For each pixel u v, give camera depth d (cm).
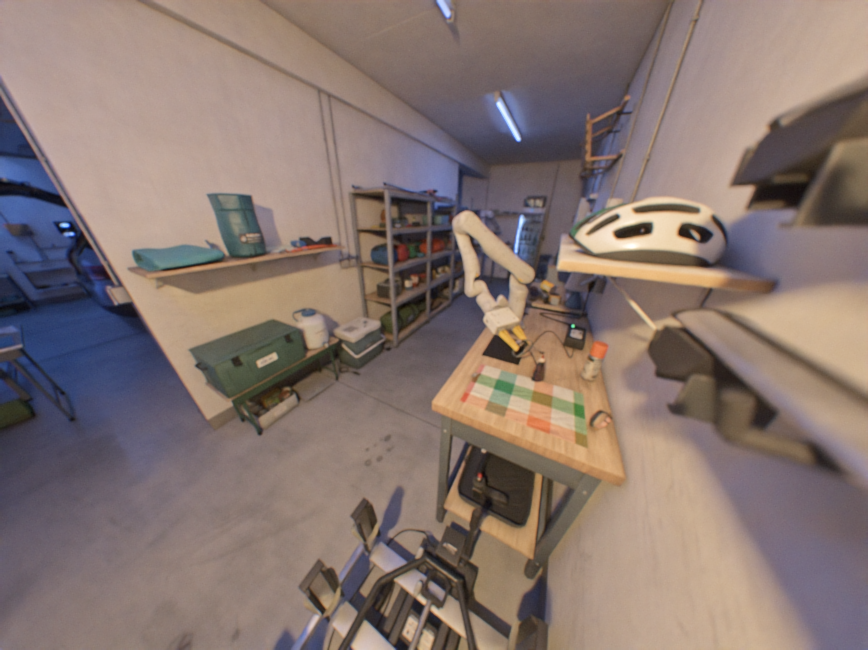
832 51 29.5
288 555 105.0
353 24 145.5
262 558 103.6
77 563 99.1
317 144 184.6
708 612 28.1
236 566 100.8
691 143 64.1
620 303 93.6
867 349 20.4
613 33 147.7
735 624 24.9
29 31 78.3
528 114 273.7
